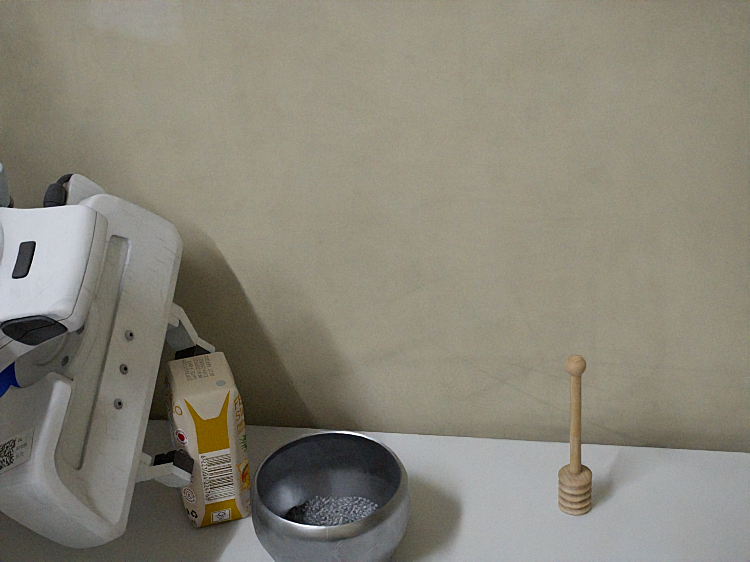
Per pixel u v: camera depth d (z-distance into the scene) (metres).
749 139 0.870
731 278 0.921
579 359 0.878
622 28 0.845
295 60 0.887
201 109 0.915
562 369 0.976
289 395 1.022
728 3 0.828
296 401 1.024
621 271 0.930
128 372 0.866
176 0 0.879
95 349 0.855
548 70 0.866
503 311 0.959
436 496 0.953
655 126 0.874
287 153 0.922
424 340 0.981
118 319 0.871
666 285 0.930
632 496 0.943
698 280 0.925
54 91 0.924
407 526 0.931
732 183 0.886
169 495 0.968
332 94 0.896
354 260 0.956
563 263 0.933
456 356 0.984
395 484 0.916
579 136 0.885
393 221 0.936
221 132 0.921
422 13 0.859
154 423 1.031
